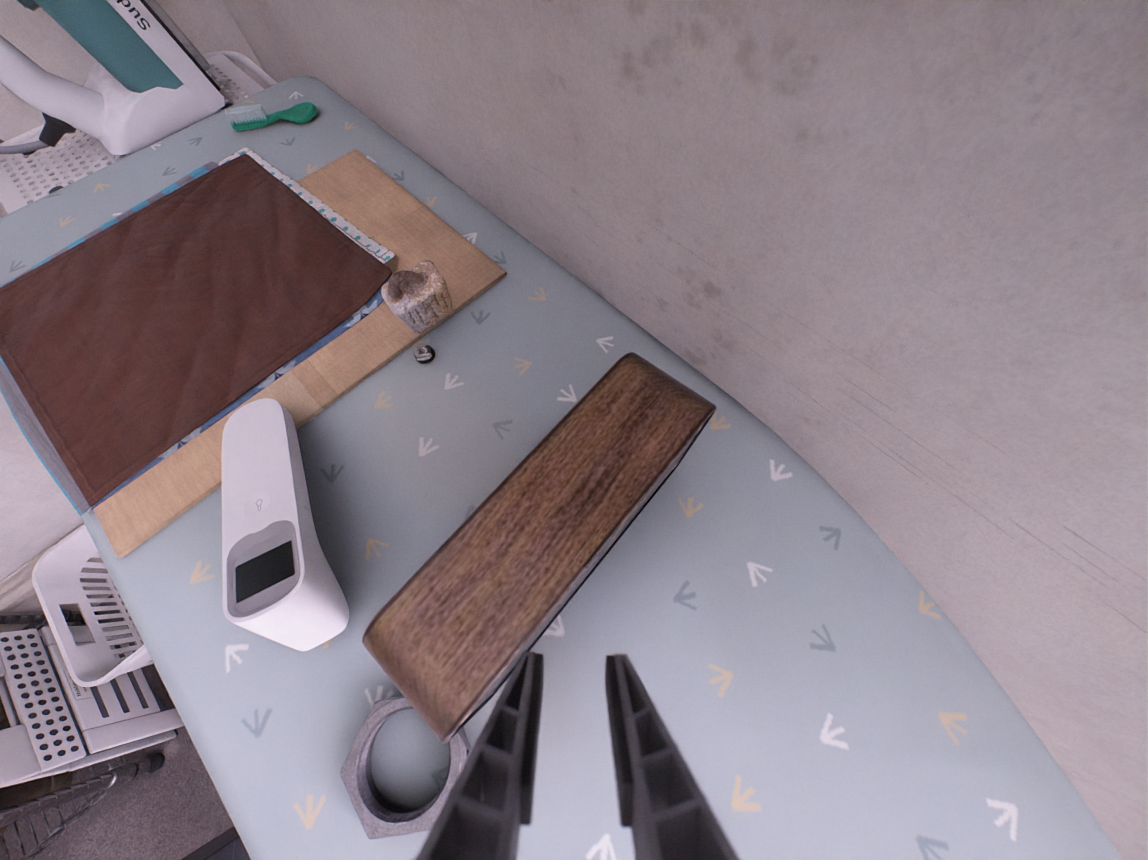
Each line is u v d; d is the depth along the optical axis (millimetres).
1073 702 273
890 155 153
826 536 232
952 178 145
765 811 186
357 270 306
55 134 401
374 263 303
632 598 222
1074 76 113
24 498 793
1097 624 221
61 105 385
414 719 204
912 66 134
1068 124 119
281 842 187
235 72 473
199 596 229
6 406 685
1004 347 167
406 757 198
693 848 63
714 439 257
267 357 281
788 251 208
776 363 264
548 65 239
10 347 291
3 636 776
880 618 215
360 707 206
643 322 343
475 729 201
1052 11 109
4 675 740
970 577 265
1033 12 111
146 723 855
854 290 196
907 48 132
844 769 191
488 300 305
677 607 220
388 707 194
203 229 332
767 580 224
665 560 230
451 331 295
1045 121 122
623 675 91
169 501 248
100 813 882
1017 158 131
